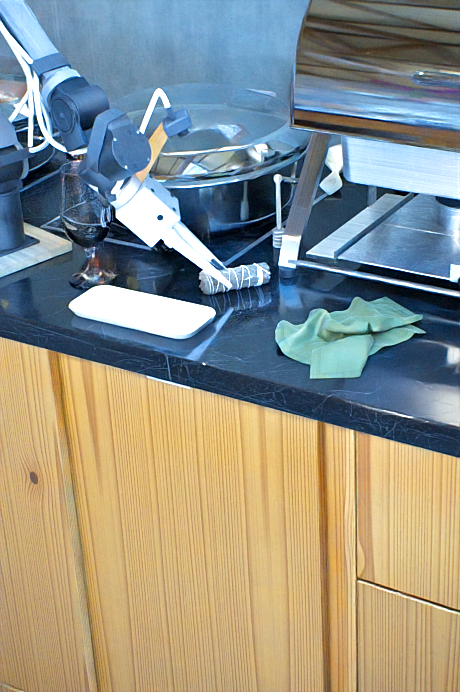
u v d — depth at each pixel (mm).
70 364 1891
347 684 1820
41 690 2223
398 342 1697
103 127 1686
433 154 1729
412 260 1801
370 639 1761
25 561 2099
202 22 2426
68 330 1780
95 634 2121
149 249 2004
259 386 1639
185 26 2449
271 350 1697
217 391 1680
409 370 1633
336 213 2095
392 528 1660
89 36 2577
